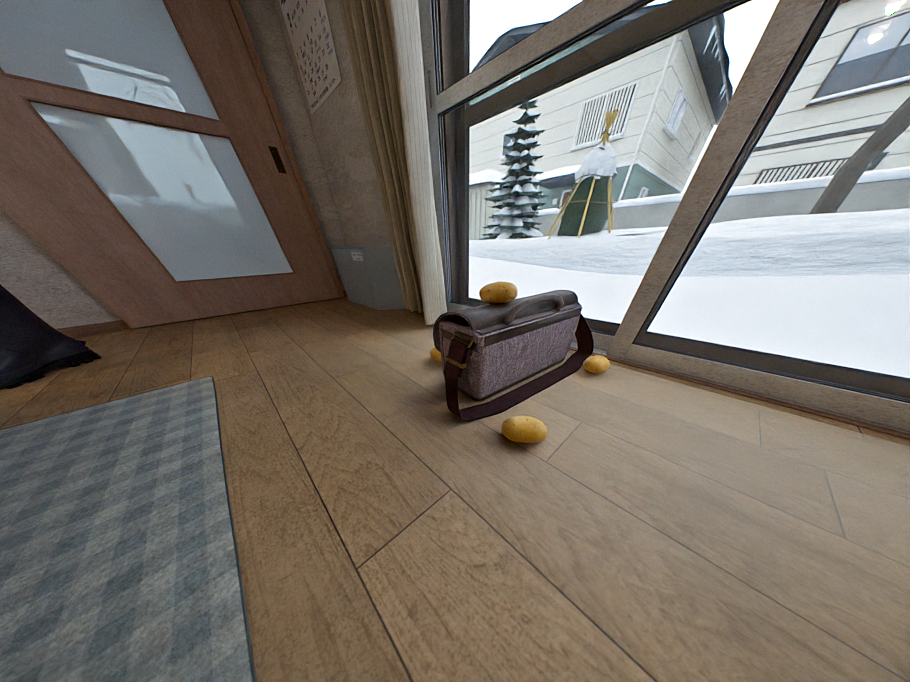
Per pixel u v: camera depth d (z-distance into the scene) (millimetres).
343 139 1106
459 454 416
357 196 1252
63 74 782
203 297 1236
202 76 941
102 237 962
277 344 911
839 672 200
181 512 331
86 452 435
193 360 796
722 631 222
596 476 371
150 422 508
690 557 274
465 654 213
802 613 232
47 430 492
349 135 1065
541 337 548
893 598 240
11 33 710
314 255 1474
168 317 1187
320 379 663
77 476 389
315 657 214
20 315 671
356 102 943
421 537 299
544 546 287
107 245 978
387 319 1185
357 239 1476
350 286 1484
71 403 584
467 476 376
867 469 371
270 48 1040
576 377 641
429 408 534
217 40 927
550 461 398
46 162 823
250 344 917
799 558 271
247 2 954
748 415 490
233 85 998
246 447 442
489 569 268
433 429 473
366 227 1338
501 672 204
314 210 1404
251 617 238
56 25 744
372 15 631
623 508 326
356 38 669
